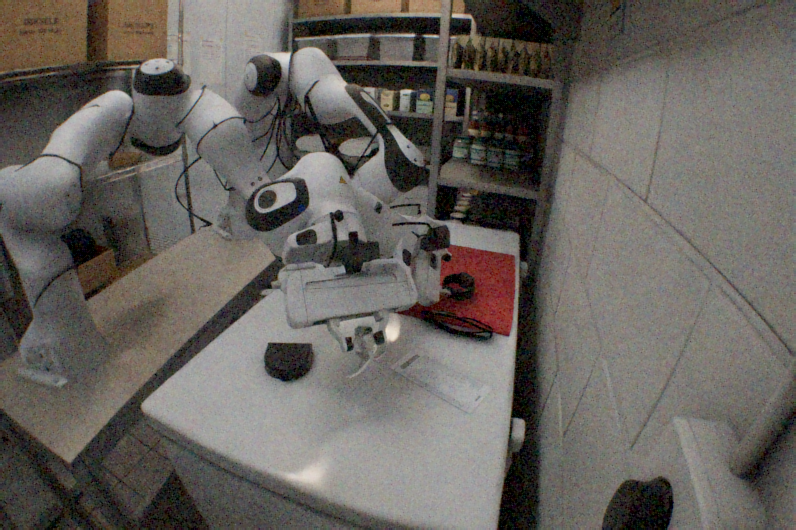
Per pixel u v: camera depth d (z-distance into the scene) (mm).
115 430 486
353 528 429
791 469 103
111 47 1060
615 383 400
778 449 118
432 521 387
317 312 508
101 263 1276
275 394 561
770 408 121
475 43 1389
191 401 520
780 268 149
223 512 560
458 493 423
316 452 469
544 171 1285
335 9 2494
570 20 942
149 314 751
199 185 2262
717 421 173
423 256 777
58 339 495
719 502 122
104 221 1528
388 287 571
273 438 482
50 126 1174
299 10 2569
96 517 924
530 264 1435
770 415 120
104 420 468
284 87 813
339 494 414
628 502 162
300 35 2936
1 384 459
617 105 546
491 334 706
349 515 413
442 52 1222
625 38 495
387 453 478
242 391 557
